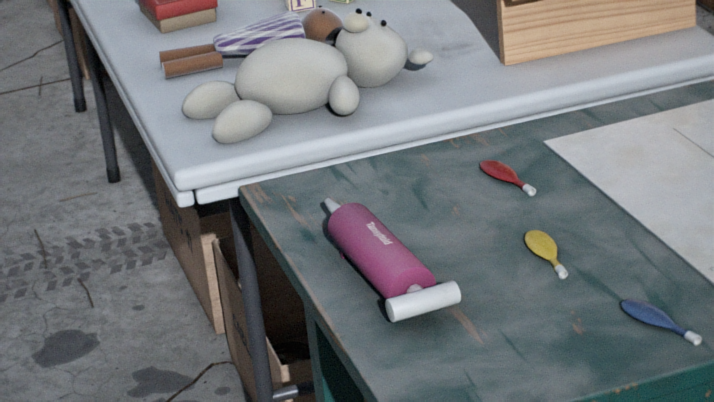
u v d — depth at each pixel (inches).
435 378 64.45
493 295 69.56
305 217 77.40
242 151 82.82
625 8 90.00
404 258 68.62
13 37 186.36
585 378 63.43
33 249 140.31
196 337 125.19
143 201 146.39
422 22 96.02
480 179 79.14
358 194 78.97
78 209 146.22
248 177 82.84
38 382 121.59
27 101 169.30
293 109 85.27
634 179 77.28
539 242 72.45
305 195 79.40
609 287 69.21
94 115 164.37
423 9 97.86
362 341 67.35
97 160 154.92
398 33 94.85
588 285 69.53
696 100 84.74
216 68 92.80
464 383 63.95
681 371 63.29
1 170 155.04
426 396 63.41
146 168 152.34
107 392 119.56
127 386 120.03
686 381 63.52
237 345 117.52
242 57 93.88
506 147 81.95
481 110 85.01
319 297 70.79
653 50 89.25
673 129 81.61
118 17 101.71
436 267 72.11
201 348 123.73
